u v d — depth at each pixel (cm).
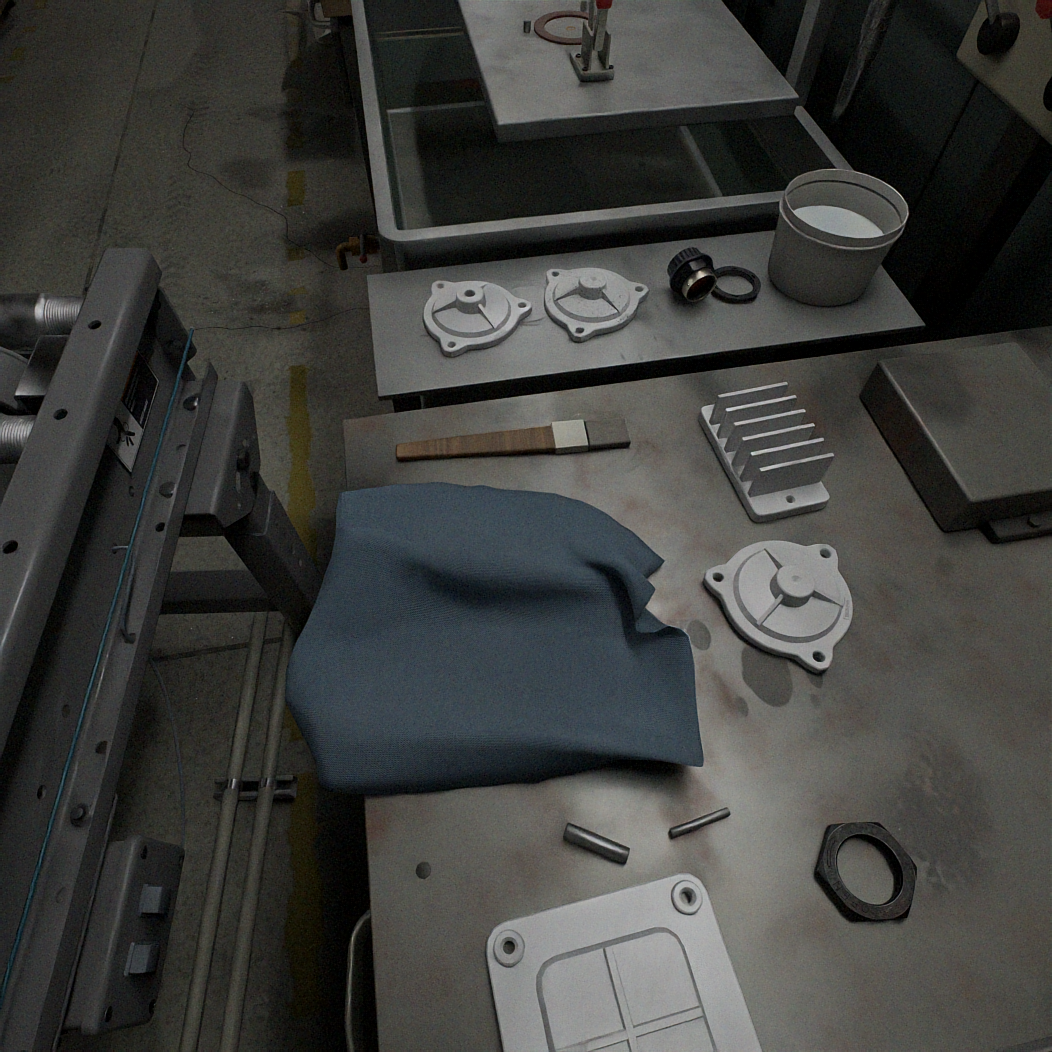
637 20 80.0
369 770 39.7
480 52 75.4
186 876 114.5
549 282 64.8
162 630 138.6
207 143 238.4
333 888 113.7
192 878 114.3
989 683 44.3
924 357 54.8
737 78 72.5
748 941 36.4
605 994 34.1
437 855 38.6
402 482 52.7
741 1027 33.9
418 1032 34.2
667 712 41.9
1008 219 66.9
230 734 127.4
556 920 36.4
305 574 114.7
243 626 139.2
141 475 78.7
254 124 245.5
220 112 249.9
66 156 233.3
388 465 53.6
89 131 242.1
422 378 58.8
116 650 71.2
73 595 66.0
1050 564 49.2
